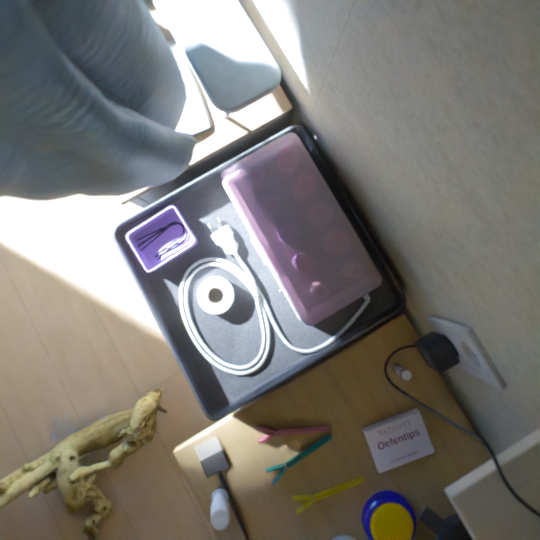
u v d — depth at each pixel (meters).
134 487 1.582
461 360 0.751
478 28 0.335
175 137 0.500
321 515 0.871
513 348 0.566
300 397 0.900
